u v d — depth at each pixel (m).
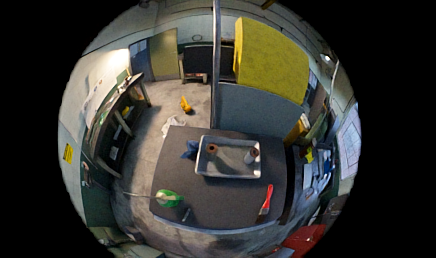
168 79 2.678
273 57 0.274
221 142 0.545
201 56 0.472
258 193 0.403
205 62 0.510
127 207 0.864
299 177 0.443
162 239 0.637
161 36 1.172
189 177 0.455
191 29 1.248
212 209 0.374
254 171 0.463
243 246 0.577
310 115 0.959
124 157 1.392
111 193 0.822
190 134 0.577
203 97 2.154
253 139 0.562
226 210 0.370
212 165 0.485
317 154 0.508
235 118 0.632
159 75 2.531
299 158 0.523
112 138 1.394
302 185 0.399
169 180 0.442
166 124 1.699
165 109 1.979
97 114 0.716
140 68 2.319
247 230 0.307
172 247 0.533
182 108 1.916
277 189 0.399
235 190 0.421
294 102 0.444
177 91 2.315
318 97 0.534
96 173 0.570
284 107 0.468
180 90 2.333
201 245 0.678
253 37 0.210
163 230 0.796
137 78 1.249
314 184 0.340
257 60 0.329
